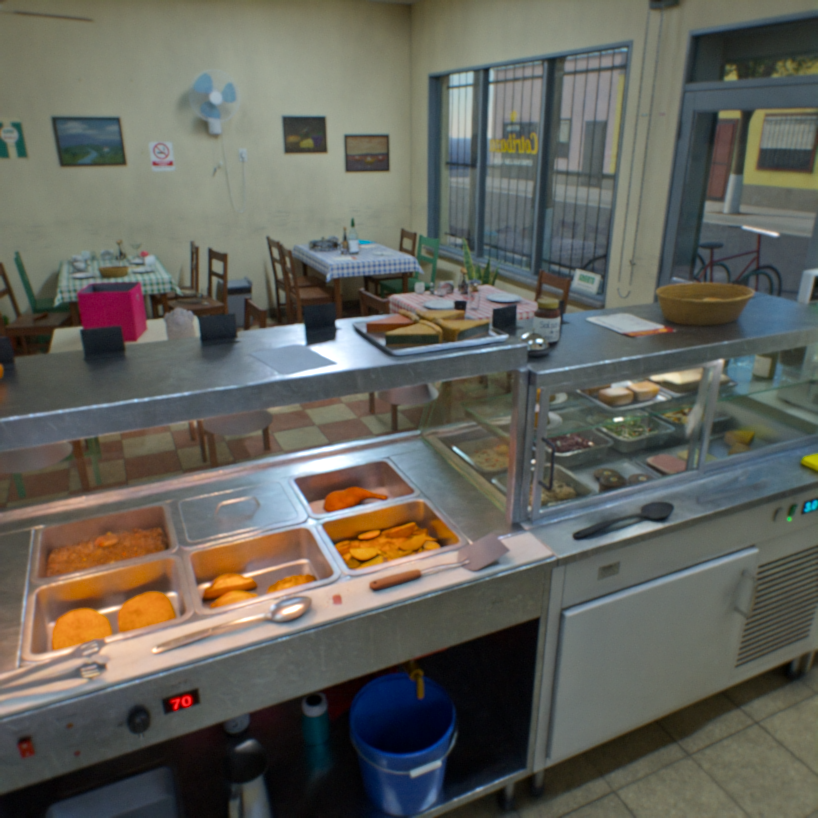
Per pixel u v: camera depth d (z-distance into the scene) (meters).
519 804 1.967
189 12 5.899
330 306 1.691
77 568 1.649
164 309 5.482
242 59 6.200
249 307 4.101
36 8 5.445
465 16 5.793
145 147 6.116
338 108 6.708
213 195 6.499
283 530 1.709
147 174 6.198
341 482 2.042
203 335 1.581
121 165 6.085
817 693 2.357
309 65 6.458
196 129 6.240
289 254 5.855
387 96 6.868
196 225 6.528
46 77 5.630
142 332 3.833
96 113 5.868
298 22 6.289
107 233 6.227
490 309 4.388
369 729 1.876
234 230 6.692
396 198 7.282
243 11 6.070
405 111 6.999
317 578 1.681
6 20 5.391
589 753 2.130
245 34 6.140
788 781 2.034
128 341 3.705
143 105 5.996
